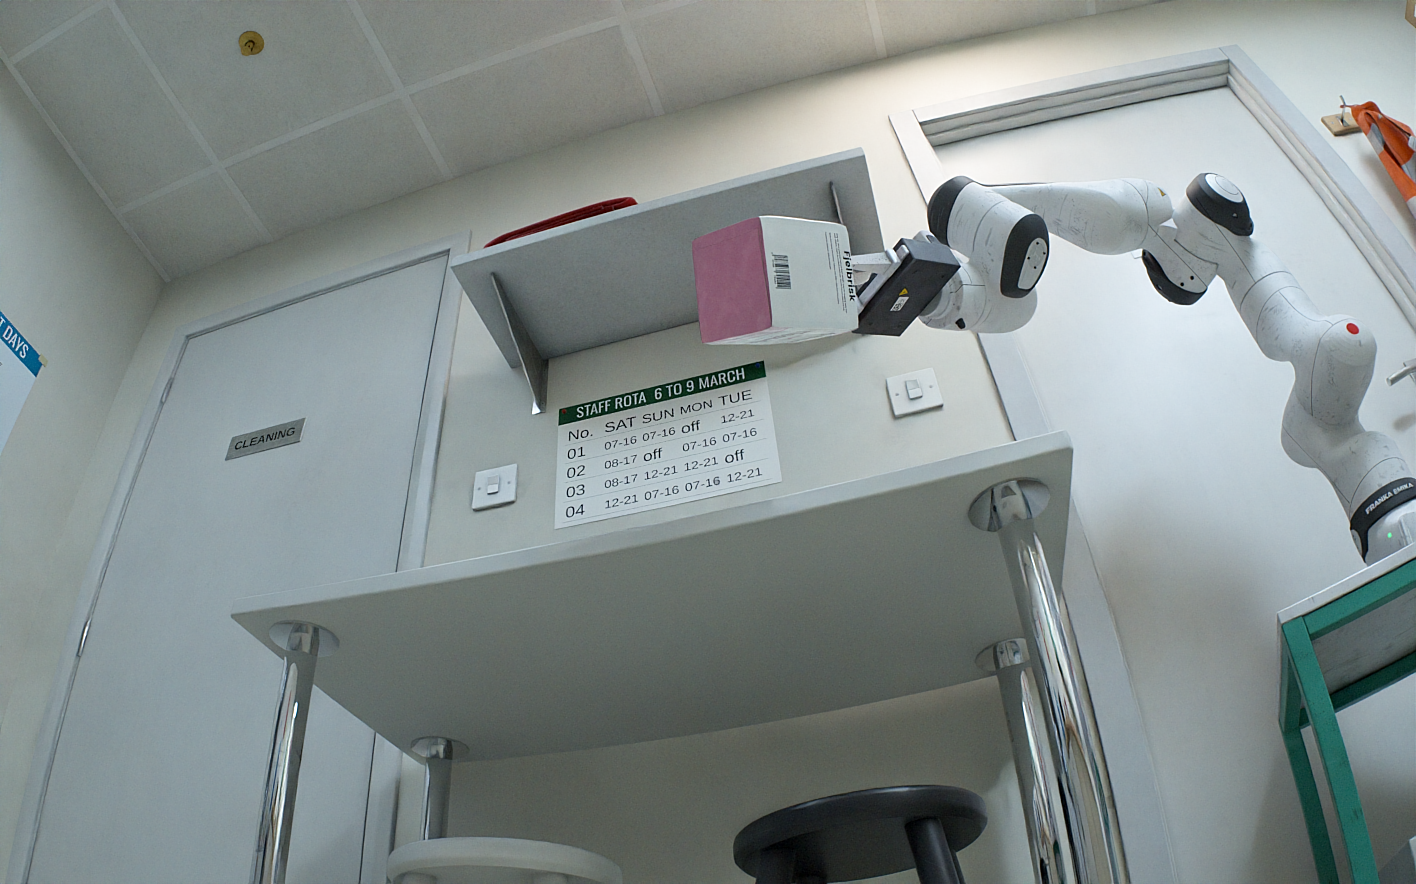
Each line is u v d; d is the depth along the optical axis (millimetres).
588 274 1809
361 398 2109
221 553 1937
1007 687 1123
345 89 2386
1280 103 1714
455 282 2244
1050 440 871
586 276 1812
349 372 2187
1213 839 994
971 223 1166
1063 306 1679
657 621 1078
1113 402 1507
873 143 2090
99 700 1772
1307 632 770
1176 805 1050
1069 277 1718
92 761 1666
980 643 1145
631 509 1652
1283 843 941
